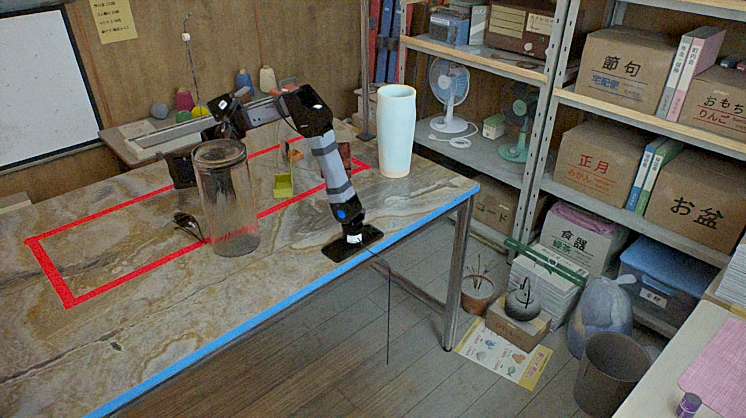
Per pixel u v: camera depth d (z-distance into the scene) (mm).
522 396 2000
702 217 1887
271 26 2870
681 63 1762
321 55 3198
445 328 2122
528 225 2476
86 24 2234
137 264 1364
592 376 1823
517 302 2136
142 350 1115
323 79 3291
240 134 1458
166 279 1313
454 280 1952
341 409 1953
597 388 1826
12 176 2276
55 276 1322
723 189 1806
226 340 1170
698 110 1785
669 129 1795
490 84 2881
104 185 1715
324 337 2260
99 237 1467
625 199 2116
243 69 2766
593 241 2341
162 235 1475
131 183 1726
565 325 2317
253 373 2095
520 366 2121
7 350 1113
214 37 2668
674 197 1938
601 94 2012
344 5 3154
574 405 1963
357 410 1949
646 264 2147
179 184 1687
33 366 1076
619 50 1893
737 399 1088
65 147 2384
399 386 2041
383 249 1505
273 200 1634
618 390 1779
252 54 2863
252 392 2017
